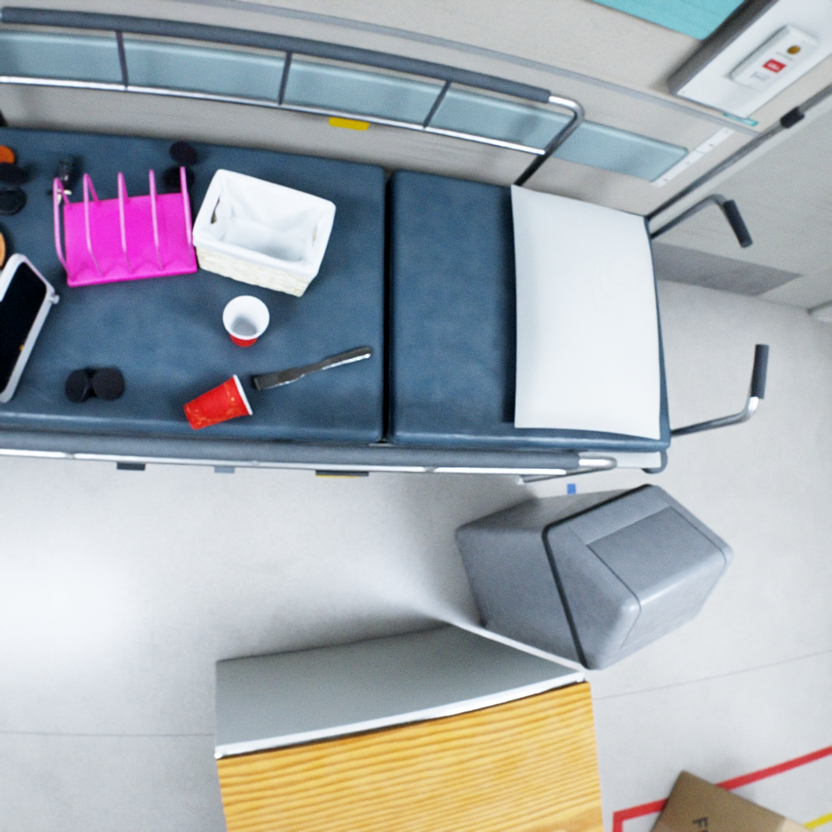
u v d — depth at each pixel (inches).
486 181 68.65
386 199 57.46
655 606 49.84
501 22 44.68
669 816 79.03
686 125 56.43
